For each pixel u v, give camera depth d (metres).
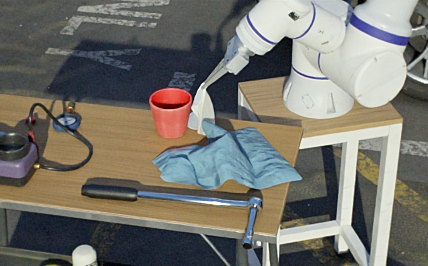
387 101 2.566
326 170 3.771
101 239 3.422
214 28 4.769
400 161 3.821
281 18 2.327
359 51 2.488
